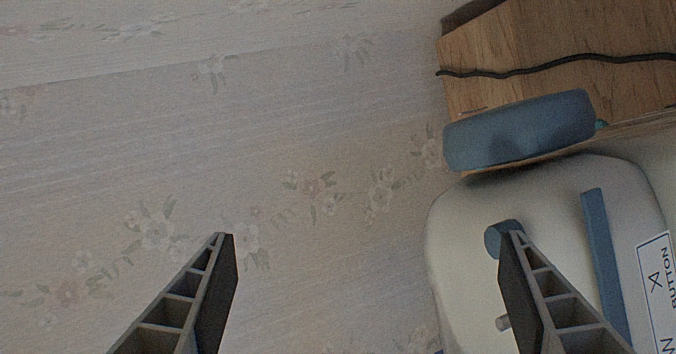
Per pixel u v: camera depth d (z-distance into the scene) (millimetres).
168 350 120
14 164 514
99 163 546
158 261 561
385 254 676
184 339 115
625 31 467
